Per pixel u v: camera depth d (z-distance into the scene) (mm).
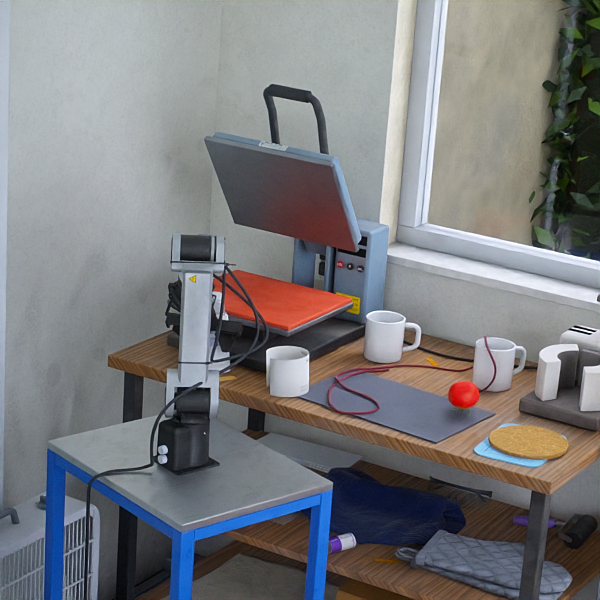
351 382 3567
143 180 3878
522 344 3810
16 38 3411
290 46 3915
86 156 3684
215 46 3996
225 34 3993
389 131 3855
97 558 3577
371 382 3576
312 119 3934
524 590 3297
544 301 3758
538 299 3764
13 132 3468
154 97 3841
